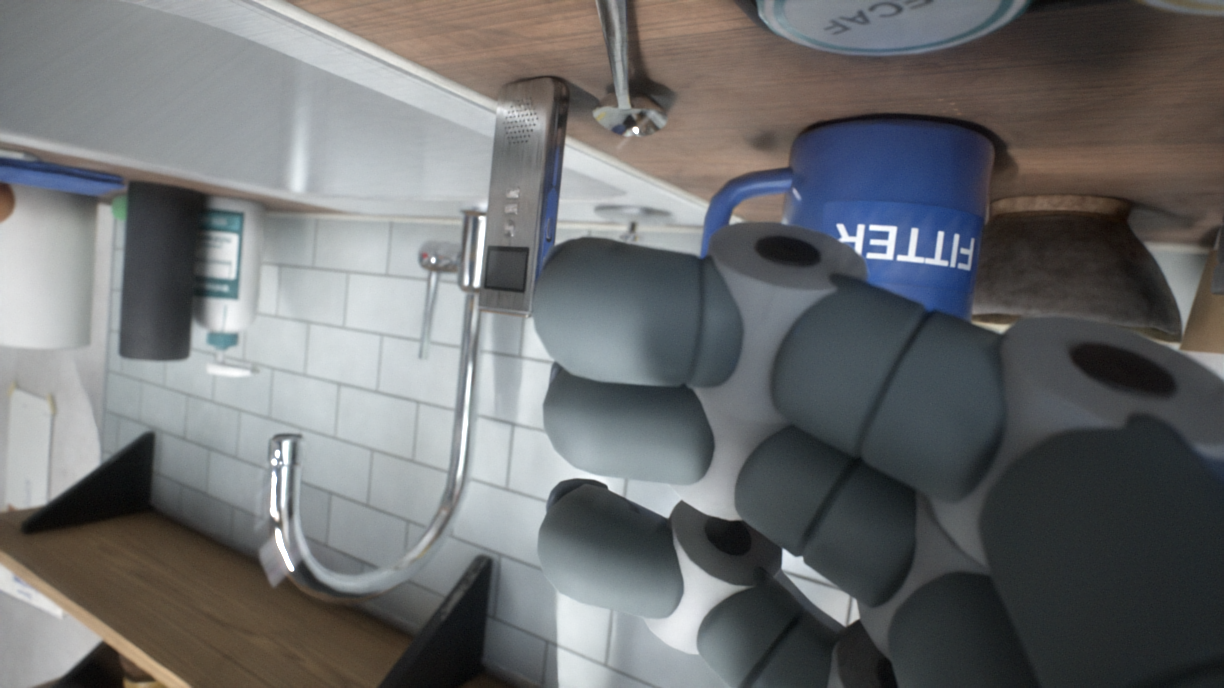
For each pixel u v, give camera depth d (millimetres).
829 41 117
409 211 745
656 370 100
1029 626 68
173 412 1120
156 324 768
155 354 771
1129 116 227
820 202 262
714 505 130
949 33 109
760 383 101
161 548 1017
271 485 497
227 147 642
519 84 257
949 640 93
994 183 340
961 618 93
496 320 762
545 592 728
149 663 740
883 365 87
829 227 258
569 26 202
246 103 649
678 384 104
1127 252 331
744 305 96
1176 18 159
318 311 925
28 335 948
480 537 775
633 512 138
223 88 629
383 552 859
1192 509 60
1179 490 62
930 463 85
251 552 1004
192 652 756
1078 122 238
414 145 629
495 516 763
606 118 268
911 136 245
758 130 291
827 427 94
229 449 1036
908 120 246
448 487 661
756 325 97
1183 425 71
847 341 89
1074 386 76
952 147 246
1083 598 61
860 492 111
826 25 111
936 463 85
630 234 554
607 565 132
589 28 202
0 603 1522
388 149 647
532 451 736
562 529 135
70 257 972
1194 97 205
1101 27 168
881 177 248
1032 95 217
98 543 1011
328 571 544
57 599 859
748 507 122
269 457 496
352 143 673
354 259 886
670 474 126
